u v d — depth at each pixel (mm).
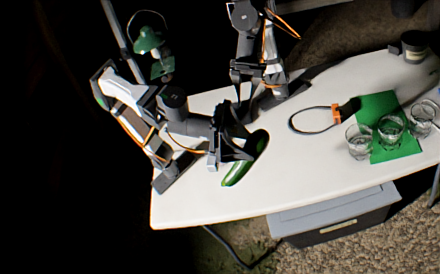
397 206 1505
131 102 566
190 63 2638
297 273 1210
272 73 1038
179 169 851
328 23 3035
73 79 1589
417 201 1519
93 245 1102
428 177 1603
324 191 825
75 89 1599
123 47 974
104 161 1671
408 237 1352
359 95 1138
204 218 737
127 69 2498
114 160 1690
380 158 907
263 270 1212
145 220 1355
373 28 2924
